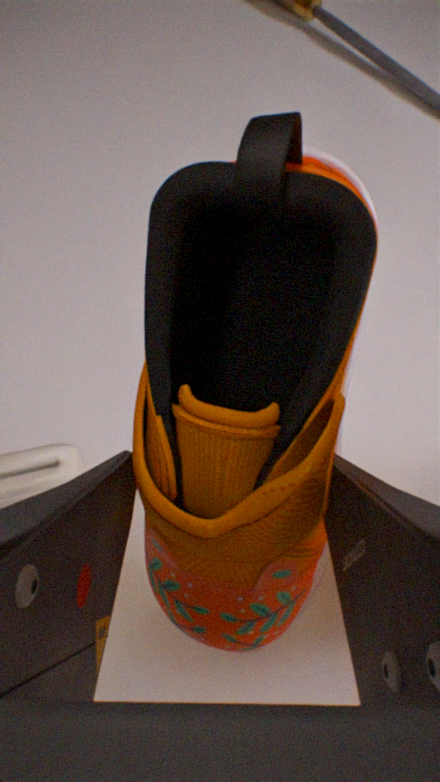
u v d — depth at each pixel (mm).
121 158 398
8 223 380
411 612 78
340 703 268
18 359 341
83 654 100
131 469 136
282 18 447
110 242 371
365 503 99
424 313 345
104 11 456
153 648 280
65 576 88
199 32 443
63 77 430
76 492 96
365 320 344
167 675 275
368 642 101
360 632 106
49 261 367
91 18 453
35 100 421
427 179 383
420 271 356
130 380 334
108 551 115
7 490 287
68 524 88
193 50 436
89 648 104
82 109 417
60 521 84
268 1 454
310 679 272
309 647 278
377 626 95
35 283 361
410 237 366
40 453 294
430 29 437
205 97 417
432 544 72
